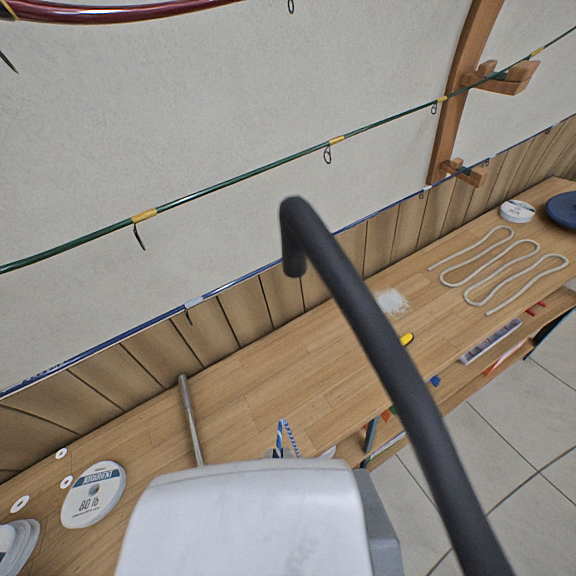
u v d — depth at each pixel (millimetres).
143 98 383
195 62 387
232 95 431
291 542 84
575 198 950
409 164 698
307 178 580
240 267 632
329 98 505
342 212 684
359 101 536
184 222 511
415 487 1236
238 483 90
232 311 701
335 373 722
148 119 399
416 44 525
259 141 491
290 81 458
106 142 391
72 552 579
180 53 374
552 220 926
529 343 1433
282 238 85
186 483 93
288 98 472
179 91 397
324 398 688
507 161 901
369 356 65
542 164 1020
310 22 424
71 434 685
